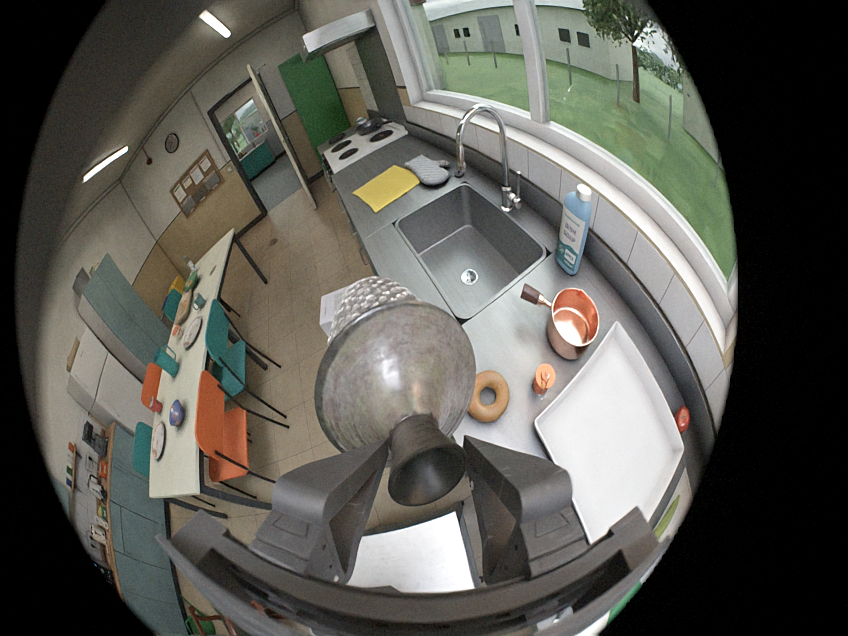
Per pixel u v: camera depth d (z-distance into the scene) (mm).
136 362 1944
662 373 236
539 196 663
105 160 1248
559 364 435
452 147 1088
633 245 333
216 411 974
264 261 3166
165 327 2699
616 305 415
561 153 545
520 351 500
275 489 60
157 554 697
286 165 5989
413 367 138
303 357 1942
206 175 3293
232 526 1169
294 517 55
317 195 3736
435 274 988
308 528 52
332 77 2839
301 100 2867
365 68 1590
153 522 938
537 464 58
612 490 202
